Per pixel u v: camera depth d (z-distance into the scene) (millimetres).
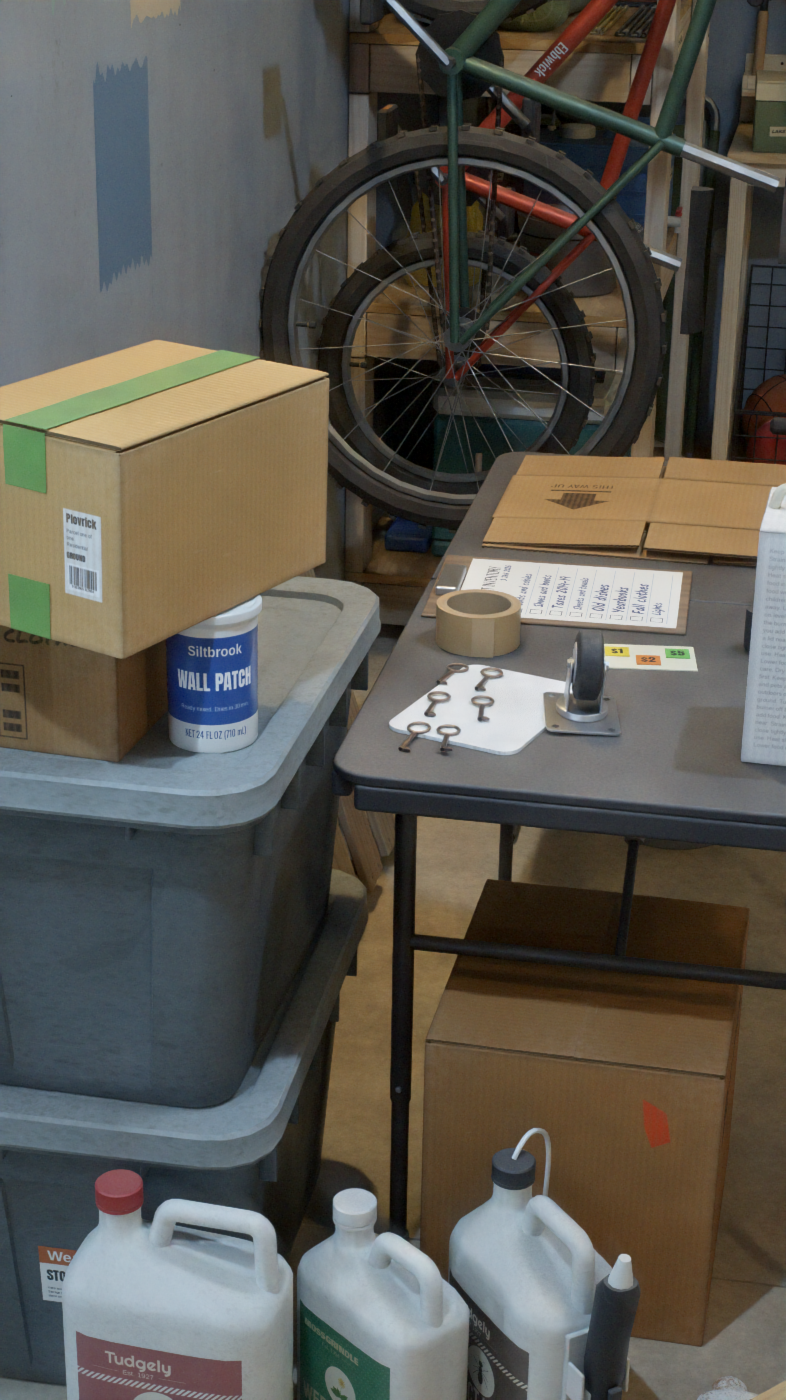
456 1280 2332
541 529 2990
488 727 2386
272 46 3572
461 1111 2482
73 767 2120
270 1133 2256
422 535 4627
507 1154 2314
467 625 2573
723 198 5679
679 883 3598
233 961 2215
